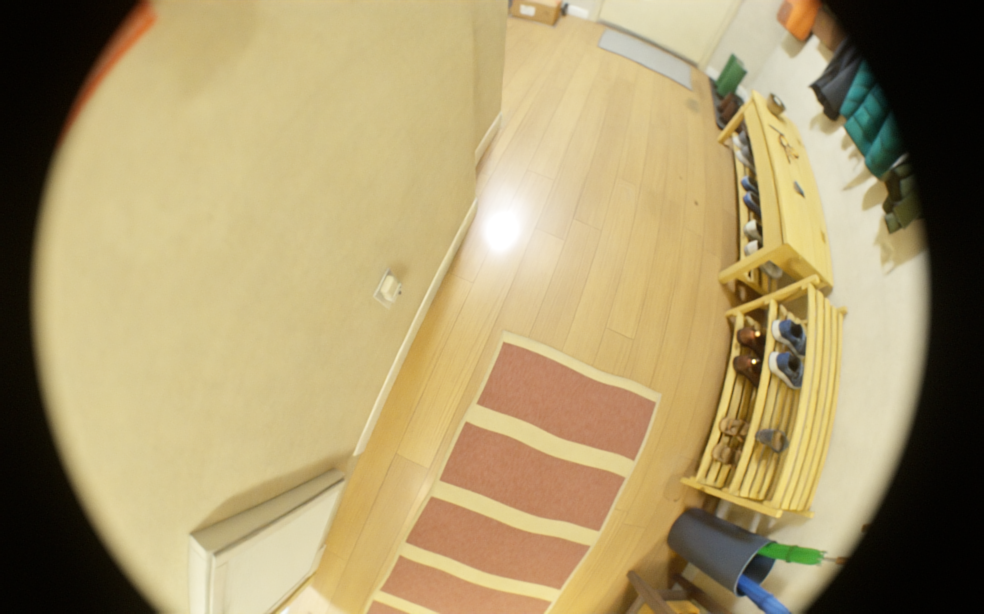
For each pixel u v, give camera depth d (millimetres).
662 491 898
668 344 1055
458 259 1143
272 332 354
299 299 392
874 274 424
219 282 239
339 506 891
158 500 160
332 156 337
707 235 1187
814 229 706
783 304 965
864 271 479
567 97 1402
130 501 116
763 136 891
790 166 790
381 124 399
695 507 864
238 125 187
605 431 971
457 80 542
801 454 461
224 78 145
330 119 299
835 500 315
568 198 1218
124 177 99
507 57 1507
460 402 1008
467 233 1172
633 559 818
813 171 810
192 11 77
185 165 153
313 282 412
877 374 340
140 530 117
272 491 435
